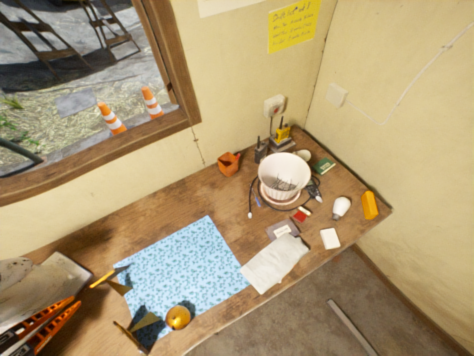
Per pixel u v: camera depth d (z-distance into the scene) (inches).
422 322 53.29
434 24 25.18
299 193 38.58
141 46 130.45
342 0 30.51
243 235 36.32
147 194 42.25
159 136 33.19
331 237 34.58
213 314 30.43
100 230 37.85
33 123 97.72
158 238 36.72
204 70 28.97
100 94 106.84
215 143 41.17
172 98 34.03
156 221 38.34
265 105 39.48
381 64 30.05
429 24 25.38
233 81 32.72
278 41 31.07
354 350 50.55
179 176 43.10
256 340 51.87
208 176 42.70
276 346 51.07
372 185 44.04
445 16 24.69
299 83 40.52
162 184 42.30
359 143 41.48
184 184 42.01
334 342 51.10
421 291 47.74
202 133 37.52
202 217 38.32
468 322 44.45
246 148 45.90
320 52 37.00
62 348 29.93
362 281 57.57
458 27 24.40
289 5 27.60
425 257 41.37
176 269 33.86
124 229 37.80
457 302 42.90
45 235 36.22
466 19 24.09
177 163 39.99
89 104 102.72
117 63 121.60
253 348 51.08
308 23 31.10
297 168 37.03
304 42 33.61
